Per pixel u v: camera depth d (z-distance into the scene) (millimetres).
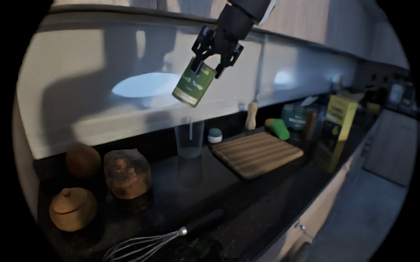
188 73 426
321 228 1267
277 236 408
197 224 402
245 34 374
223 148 754
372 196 1708
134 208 462
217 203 497
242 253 364
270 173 636
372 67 2297
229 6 343
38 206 413
